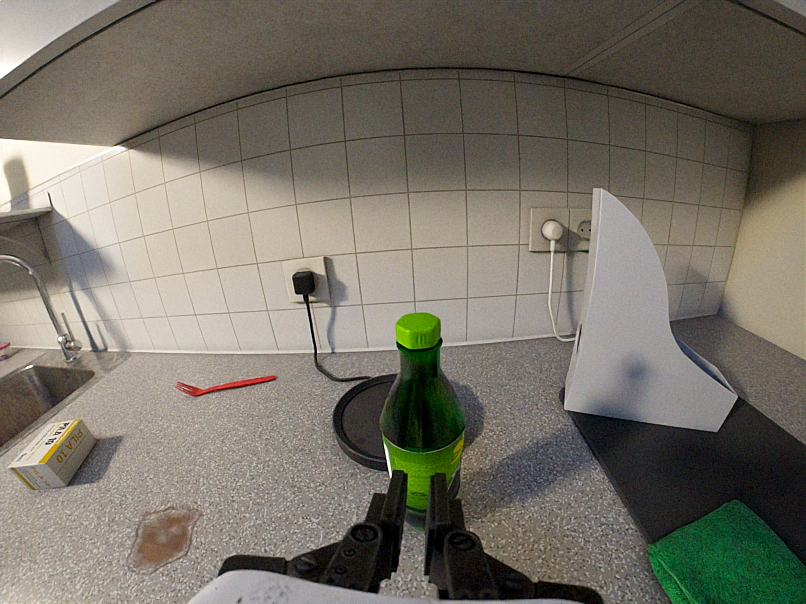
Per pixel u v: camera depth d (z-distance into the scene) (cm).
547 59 32.8
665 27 18.4
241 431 37.2
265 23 21.3
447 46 31.4
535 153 44.3
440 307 55.2
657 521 18.4
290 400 44.4
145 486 25.5
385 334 57.3
